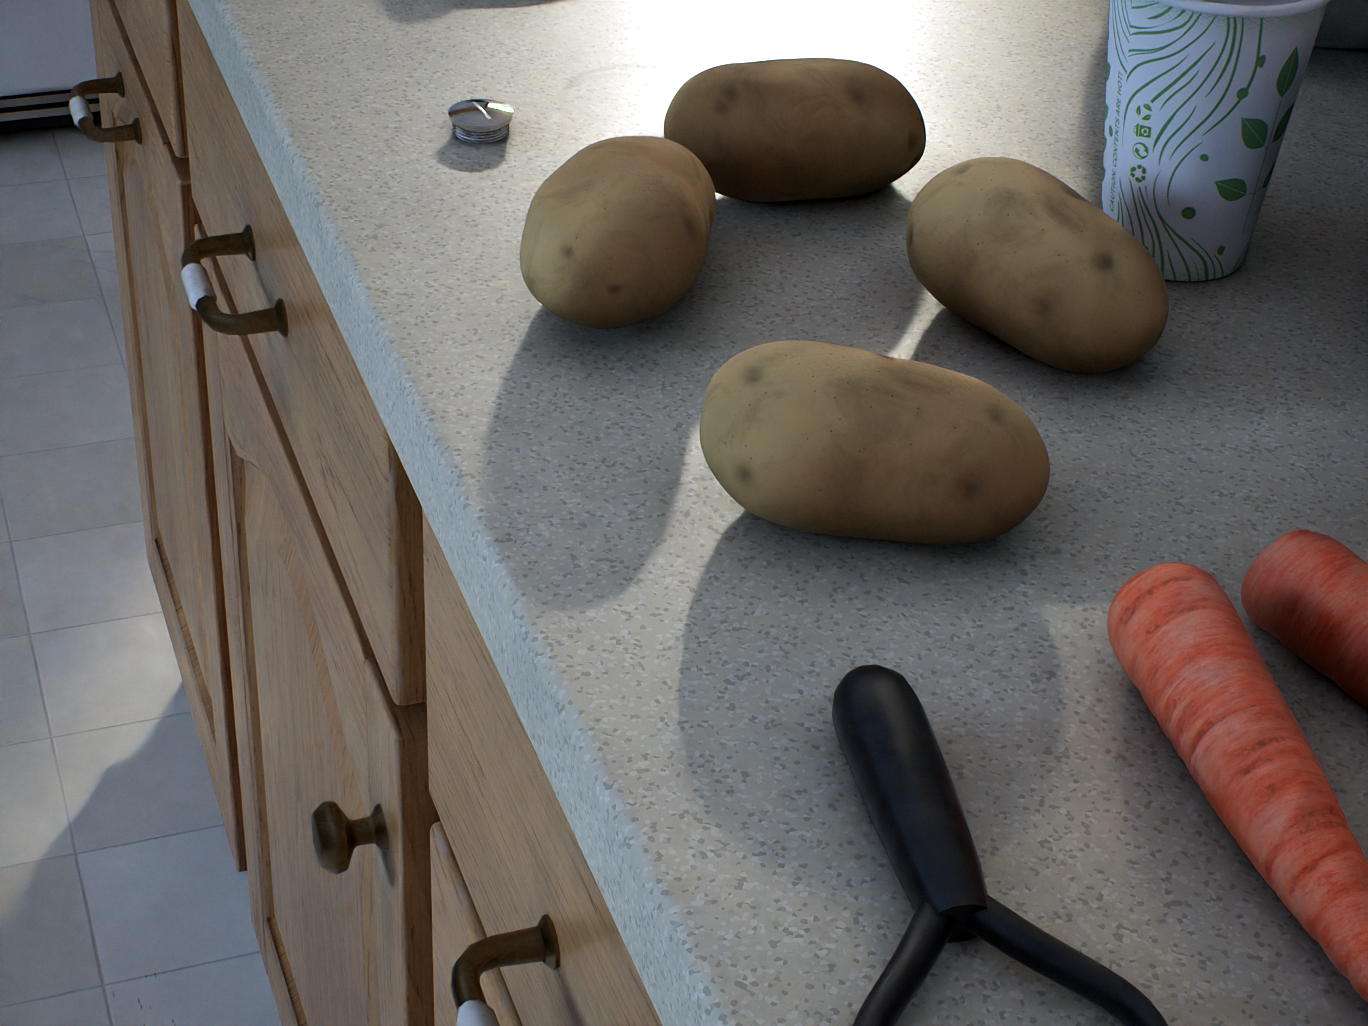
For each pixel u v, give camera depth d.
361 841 1.027
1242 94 0.796
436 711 0.875
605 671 0.643
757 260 0.845
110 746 1.995
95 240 2.740
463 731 0.833
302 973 1.422
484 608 0.699
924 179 0.906
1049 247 0.769
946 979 0.552
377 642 0.974
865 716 0.603
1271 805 0.576
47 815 1.920
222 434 1.362
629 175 0.778
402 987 1.054
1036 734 0.629
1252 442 0.757
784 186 0.860
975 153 0.927
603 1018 0.702
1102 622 0.672
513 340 0.790
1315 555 0.651
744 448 0.678
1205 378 0.790
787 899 0.572
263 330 1.068
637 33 1.012
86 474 2.335
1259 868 0.578
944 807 0.578
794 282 0.832
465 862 0.868
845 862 0.584
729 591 0.677
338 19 1.009
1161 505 0.724
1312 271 0.858
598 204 0.766
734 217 0.872
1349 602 0.639
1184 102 0.800
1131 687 0.648
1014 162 0.805
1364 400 0.783
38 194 2.829
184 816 1.926
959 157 0.924
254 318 1.064
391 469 0.896
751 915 0.567
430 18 1.015
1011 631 0.667
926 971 0.544
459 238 0.848
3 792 1.940
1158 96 0.804
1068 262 0.764
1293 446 0.756
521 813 0.765
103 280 2.662
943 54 1.008
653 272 0.764
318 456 1.043
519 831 0.772
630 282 0.762
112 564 2.211
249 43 0.984
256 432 1.225
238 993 1.766
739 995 0.545
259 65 0.966
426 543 0.843
